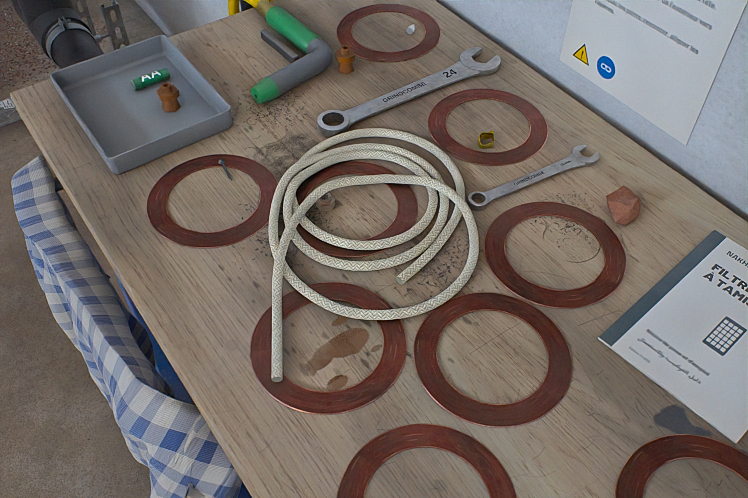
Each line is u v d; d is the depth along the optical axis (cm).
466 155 87.3
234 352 69.3
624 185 84.4
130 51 97.4
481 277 75.4
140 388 70.4
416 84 95.1
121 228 79.5
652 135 89.5
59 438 151.7
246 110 92.8
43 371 162.1
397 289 74.3
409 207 81.6
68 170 85.5
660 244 78.5
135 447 81.9
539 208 81.6
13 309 173.1
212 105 92.9
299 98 94.6
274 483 60.9
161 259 76.7
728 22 74.3
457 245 78.2
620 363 68.7
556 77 99.0
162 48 99.8
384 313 70.8
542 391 66.5
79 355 164.9
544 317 71.9
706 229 80.0
